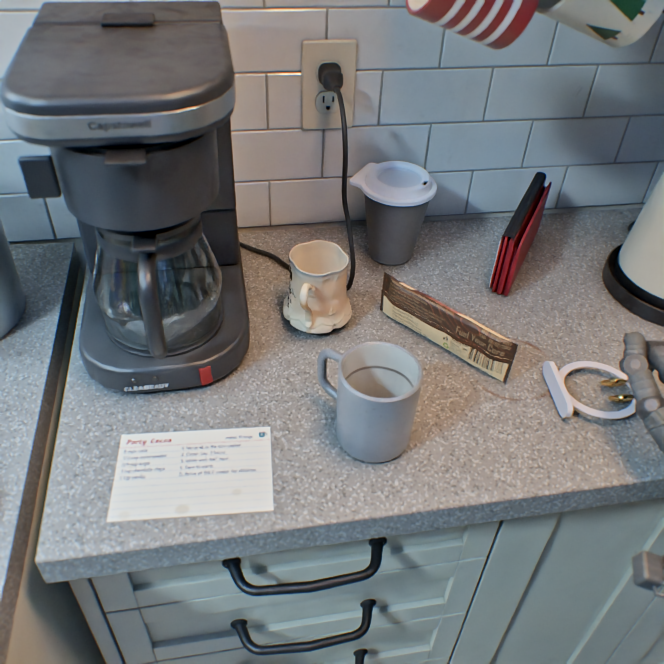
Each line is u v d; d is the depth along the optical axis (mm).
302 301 732
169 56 579
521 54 874
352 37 822
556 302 873
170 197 581
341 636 783
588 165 1011
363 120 897
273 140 893
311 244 789
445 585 844
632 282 860
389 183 856
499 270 853
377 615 849
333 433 691
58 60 561
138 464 651
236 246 817
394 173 877
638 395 621
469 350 760
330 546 731
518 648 1033
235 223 795
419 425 704
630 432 708
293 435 687
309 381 746
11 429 678
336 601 821
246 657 864
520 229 842
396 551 755
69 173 565
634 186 1052
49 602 676
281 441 680
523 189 1018
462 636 943
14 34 753
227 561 692
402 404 607
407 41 837
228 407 712
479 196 1012
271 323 819
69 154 549
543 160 990
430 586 839
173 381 708
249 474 647
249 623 819
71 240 944
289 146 903
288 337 800
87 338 724
